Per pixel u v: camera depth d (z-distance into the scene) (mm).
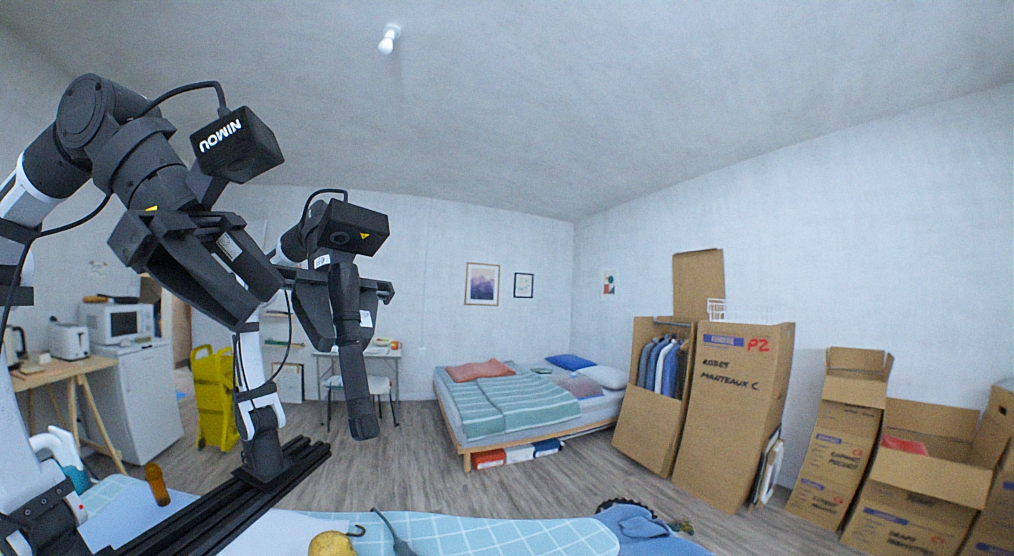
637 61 887
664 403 1509
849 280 806
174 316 2019
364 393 201
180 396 1476
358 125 1471
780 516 705
